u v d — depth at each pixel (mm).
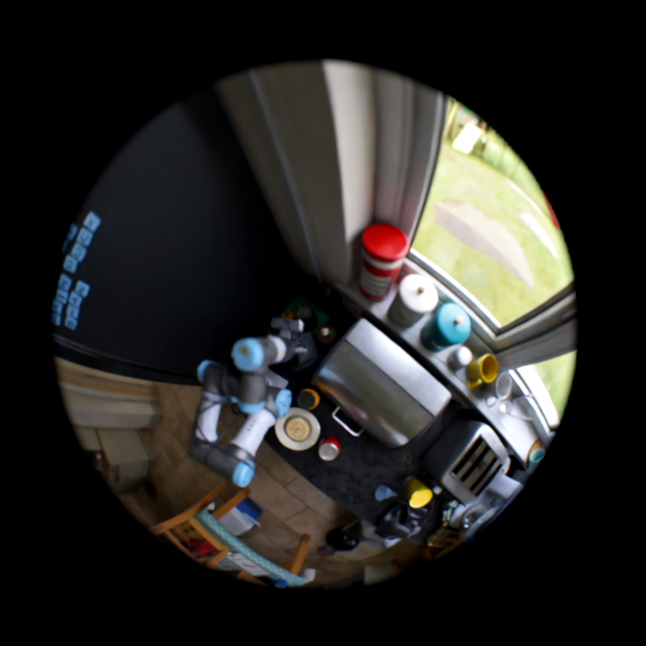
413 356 640
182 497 1321
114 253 210
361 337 542
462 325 386
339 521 1112
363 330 547
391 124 175
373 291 536
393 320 566
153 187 201
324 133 188
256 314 781
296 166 299
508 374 353
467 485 312
